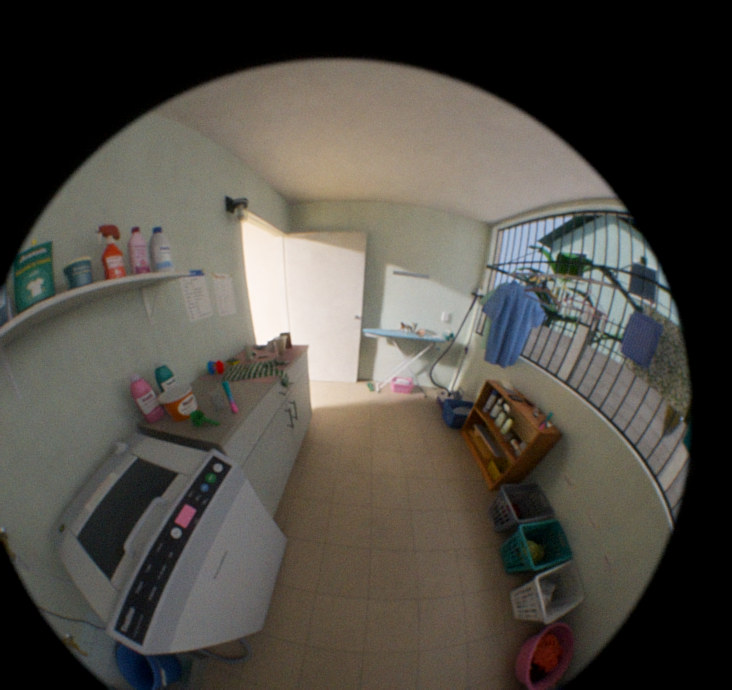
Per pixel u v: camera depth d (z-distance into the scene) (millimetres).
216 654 428
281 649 527
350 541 1043
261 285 2209
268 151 568
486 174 510
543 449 921
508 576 719
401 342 2484
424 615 659
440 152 471
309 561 936
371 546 1015
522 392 1267
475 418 1740
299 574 870
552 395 937
